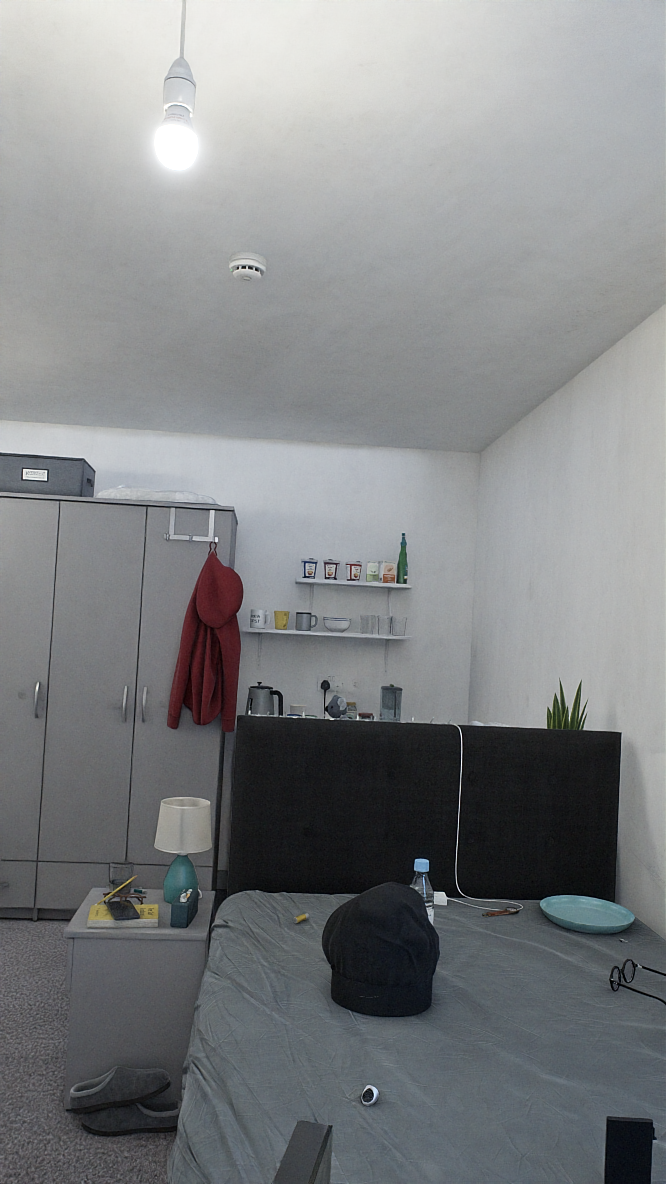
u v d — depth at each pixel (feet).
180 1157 3.988
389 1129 4.124
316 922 6.979
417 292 8.202
